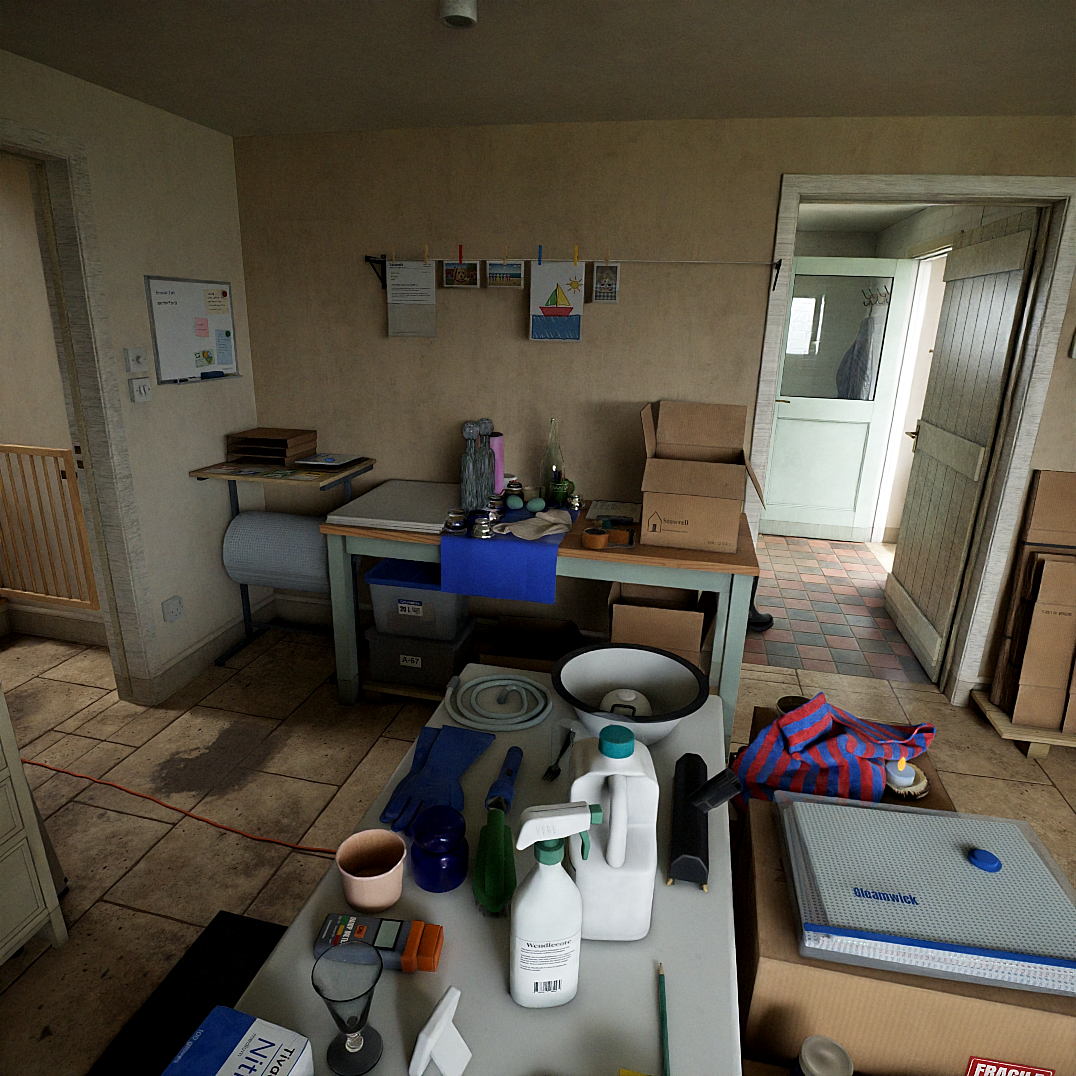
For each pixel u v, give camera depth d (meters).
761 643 3.459
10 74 1.928
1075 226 2.319
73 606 3.087
